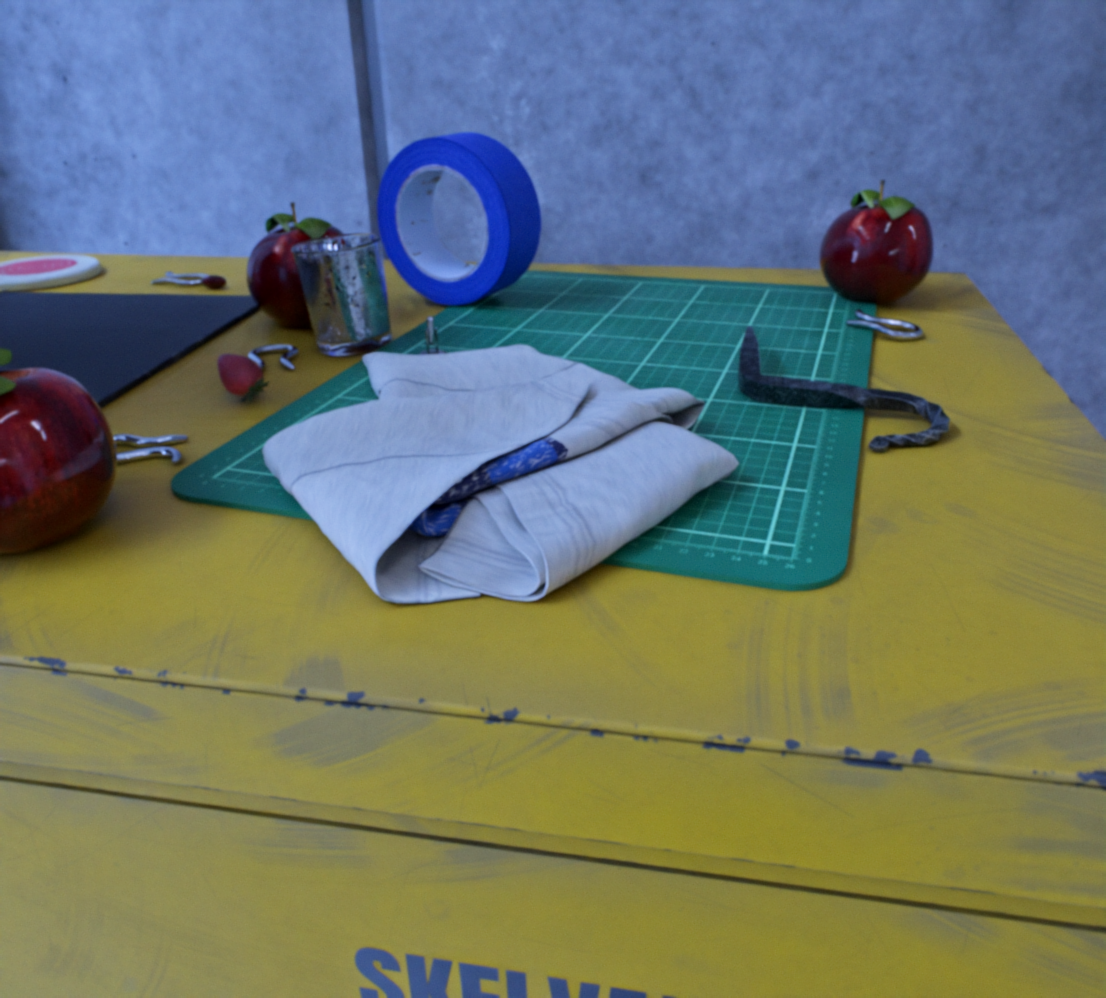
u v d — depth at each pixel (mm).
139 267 853
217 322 662
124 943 389
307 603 338
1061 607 326
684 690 289
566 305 692
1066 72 1004
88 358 592
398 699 289
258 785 316
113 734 318
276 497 411
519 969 349
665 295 712
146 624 328
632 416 427
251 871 354
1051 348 1127
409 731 292
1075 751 261
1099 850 262
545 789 292
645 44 1070
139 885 371
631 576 350
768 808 278
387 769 301
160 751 318
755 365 513
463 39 1105
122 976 400
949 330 625
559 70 1099
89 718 317
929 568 351
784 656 304
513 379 511
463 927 345
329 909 355
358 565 341
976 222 1084
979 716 275
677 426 466
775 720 276
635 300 700
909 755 262
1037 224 1072
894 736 268
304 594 344
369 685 295
